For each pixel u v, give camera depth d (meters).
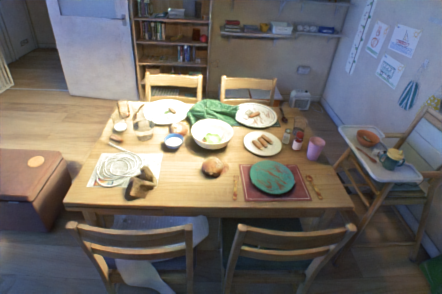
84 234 0.763
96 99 3.092
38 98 3.033
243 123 1.443
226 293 1.103
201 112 1.449
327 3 2.521
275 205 1.004
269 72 3.130
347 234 0.792
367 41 2.388
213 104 1.574
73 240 1.569
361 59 2.481
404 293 1.386
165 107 1.572
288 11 2.747
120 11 2.514
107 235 0.747
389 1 2.086
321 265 0.971
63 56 2.855
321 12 2.758
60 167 1.697
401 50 1.947
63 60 2.883
